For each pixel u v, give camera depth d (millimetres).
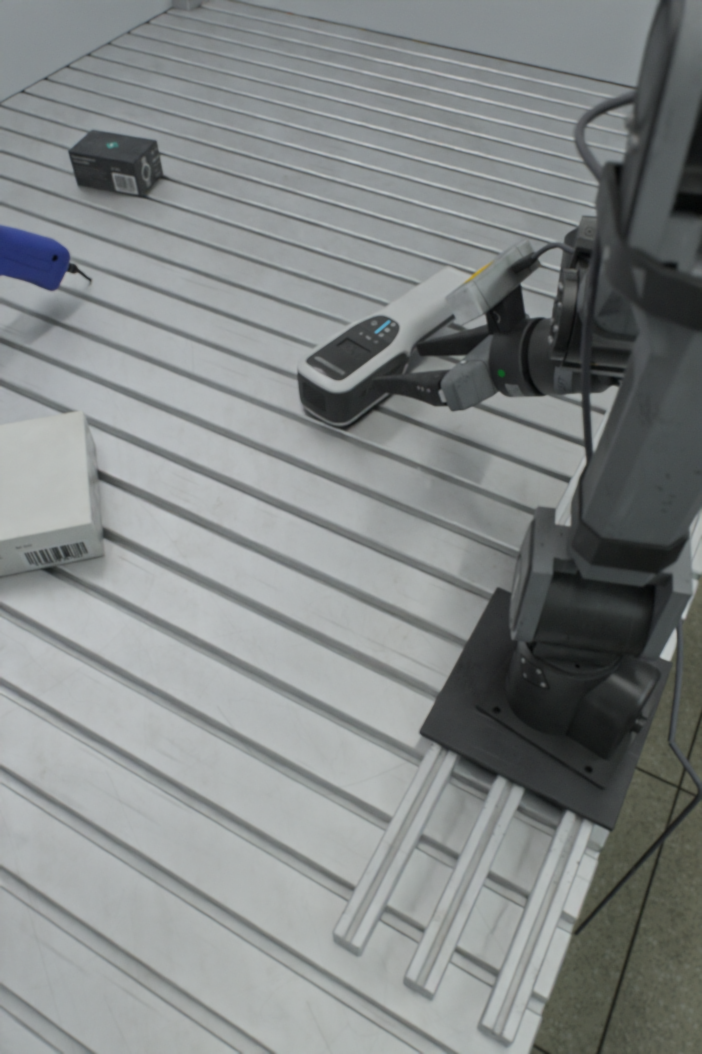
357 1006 488
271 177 1069
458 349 731
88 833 552
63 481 675
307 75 1264
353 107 1193
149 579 668
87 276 918
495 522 704
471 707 567
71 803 553
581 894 515
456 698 571
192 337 870
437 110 1185
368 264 945
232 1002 479
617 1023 1240
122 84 1245
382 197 1037
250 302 901
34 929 504
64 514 653
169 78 1257
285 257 955
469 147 1116
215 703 599
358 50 1318
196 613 647
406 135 1141
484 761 542
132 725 588
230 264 946
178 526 703
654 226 264
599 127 1152
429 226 994
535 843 535
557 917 488
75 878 523
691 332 271
